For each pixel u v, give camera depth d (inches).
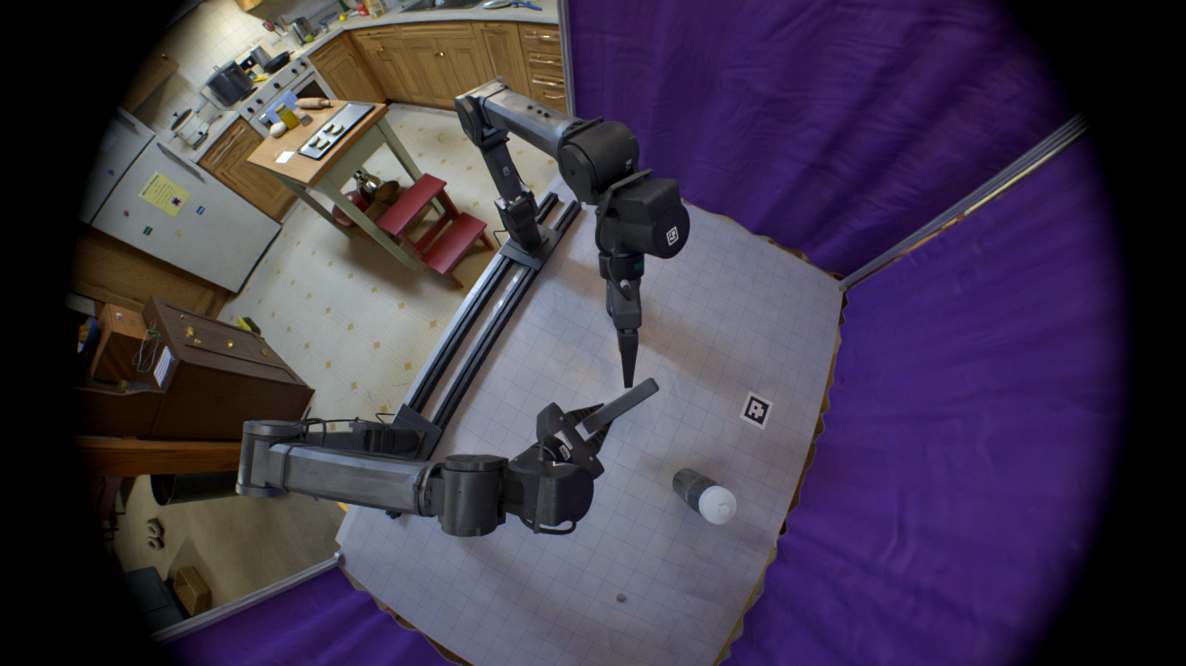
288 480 8.07
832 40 12.51
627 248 12.50
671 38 17.28
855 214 23.02
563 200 33.34
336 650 13.77
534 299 29.59
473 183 75.60
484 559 22.51
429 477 9.01
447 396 25.54
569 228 32.12
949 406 12.99
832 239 26.88
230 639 8.85
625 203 9.96
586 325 28.79
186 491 31.12
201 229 48.31
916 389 16.39
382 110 38.86
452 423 25.99
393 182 62.63
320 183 36.50
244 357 44.70
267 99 50.42
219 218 52.13
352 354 61.20
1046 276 8.22
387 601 20.75
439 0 57.51
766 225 30.17
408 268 67.73
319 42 53.48
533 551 22.85
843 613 13.05
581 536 23.28
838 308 29.53
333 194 39.63
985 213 13.14
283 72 49.99
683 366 27.62
